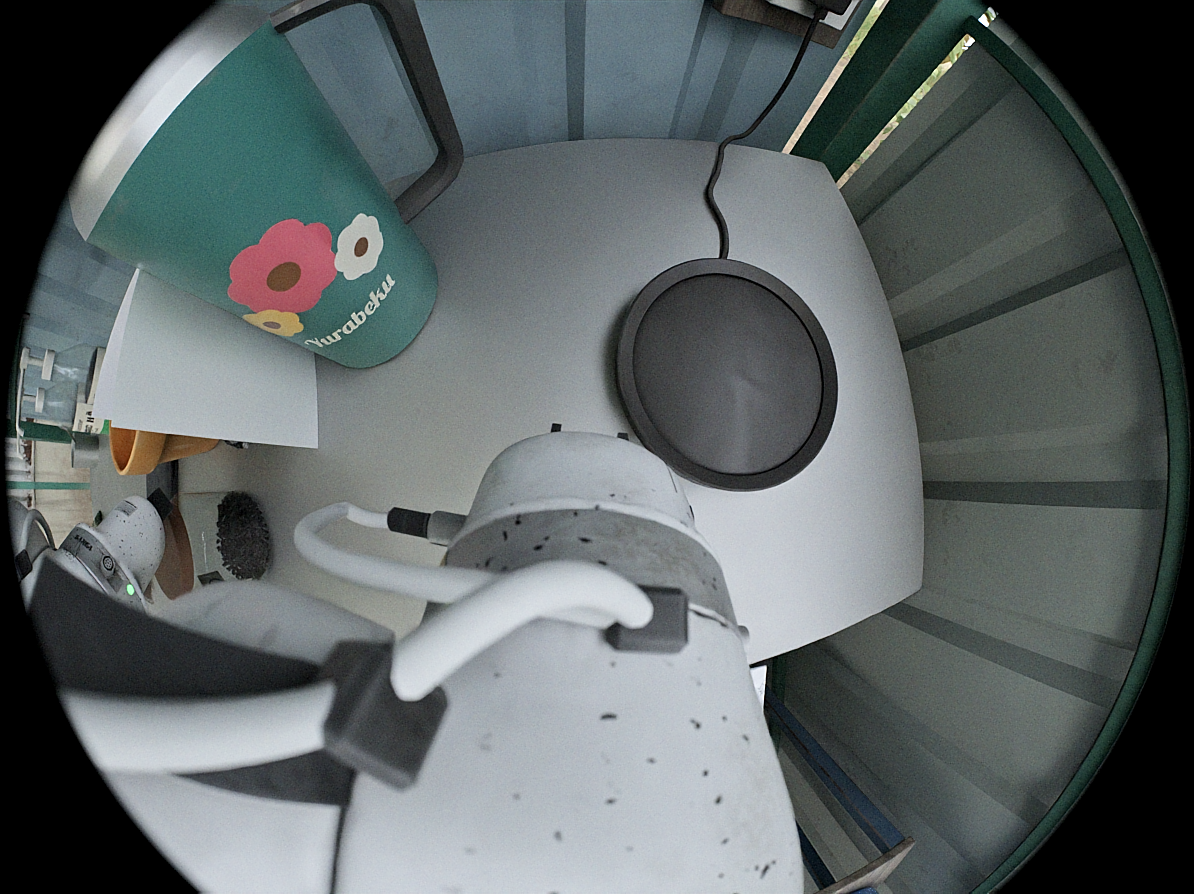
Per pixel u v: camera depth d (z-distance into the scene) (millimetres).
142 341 70
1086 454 103
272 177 72
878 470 268
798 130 1182
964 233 194
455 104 259
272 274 108
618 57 226
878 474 268
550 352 261
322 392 252
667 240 269
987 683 185
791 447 249
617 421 261
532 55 221
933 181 201
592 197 269
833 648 579
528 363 260
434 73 98
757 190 277
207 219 57
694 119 344
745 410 248
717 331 250
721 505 261
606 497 92
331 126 87
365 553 248
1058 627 108
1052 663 101
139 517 81
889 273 336
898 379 274
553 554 60
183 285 73
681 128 364
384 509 251
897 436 271
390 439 253
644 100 296
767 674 865
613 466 105
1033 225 100
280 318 139
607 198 270
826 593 261
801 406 251
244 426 163
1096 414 82
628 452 114
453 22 143
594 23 176
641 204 270
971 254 197
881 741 352
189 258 63
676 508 103
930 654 301
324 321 166
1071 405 114
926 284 283
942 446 314
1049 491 152
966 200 170
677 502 107
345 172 111
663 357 248
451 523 102
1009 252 150
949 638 276
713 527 260
